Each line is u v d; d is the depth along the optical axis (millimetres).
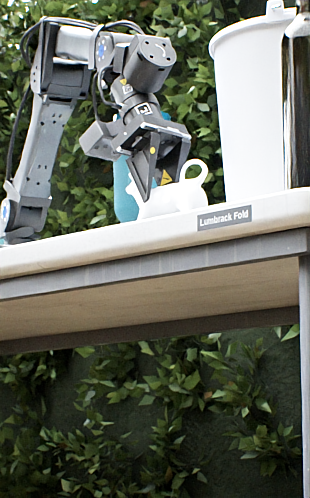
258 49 2000
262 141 1989
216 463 3242
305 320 1795
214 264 1885
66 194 3750
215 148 3229
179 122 3304
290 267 2139
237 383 3160
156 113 2130
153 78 2109
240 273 2201
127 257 2020
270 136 1982
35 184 2502
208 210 1853
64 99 2442
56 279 2136
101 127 2175
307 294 1798
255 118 1999
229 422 3223
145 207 2091
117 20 3622
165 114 2427
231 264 1869
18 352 3282
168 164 2136
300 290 1807
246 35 2017
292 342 3102
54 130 2462
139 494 3329
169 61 2104
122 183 2402
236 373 3170
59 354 3677
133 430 3465
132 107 2132
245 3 3310
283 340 3122
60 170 3779
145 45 2104
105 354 3570
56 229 3648
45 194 2514
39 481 3598
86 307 2651
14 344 3295
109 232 2000
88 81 2431
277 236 1804
